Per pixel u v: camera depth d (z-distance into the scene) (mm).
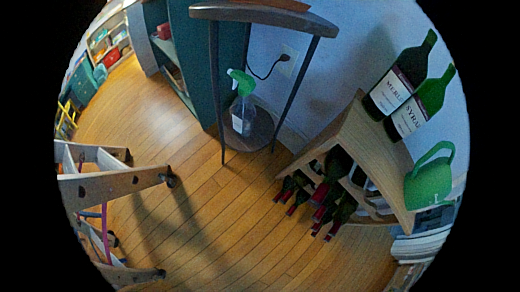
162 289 219
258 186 651
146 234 398
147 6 247
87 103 527
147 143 622
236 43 424
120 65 922
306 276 443
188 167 625
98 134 509
